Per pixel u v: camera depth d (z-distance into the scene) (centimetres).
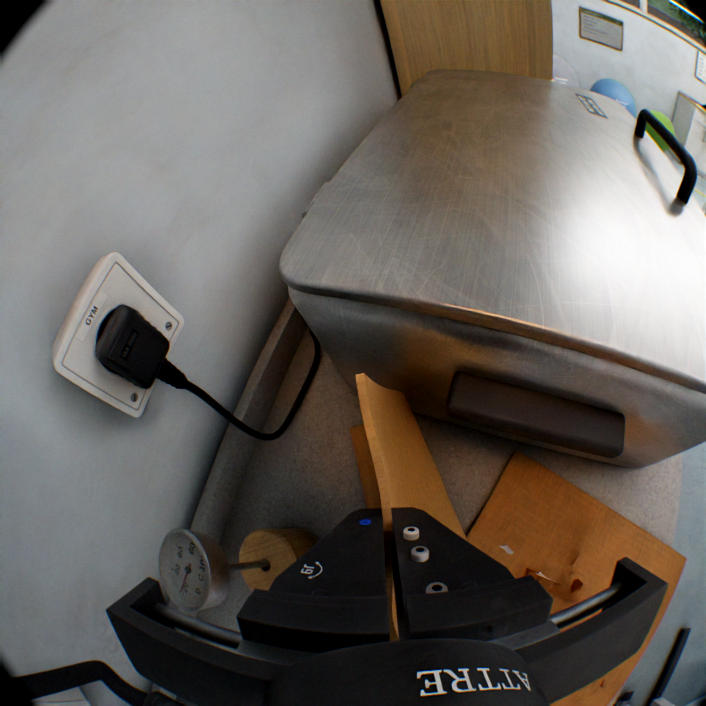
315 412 31.0
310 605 5.1
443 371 17.2
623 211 12.5
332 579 7.1
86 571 12.3
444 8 27.5
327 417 30.4
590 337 10.1
